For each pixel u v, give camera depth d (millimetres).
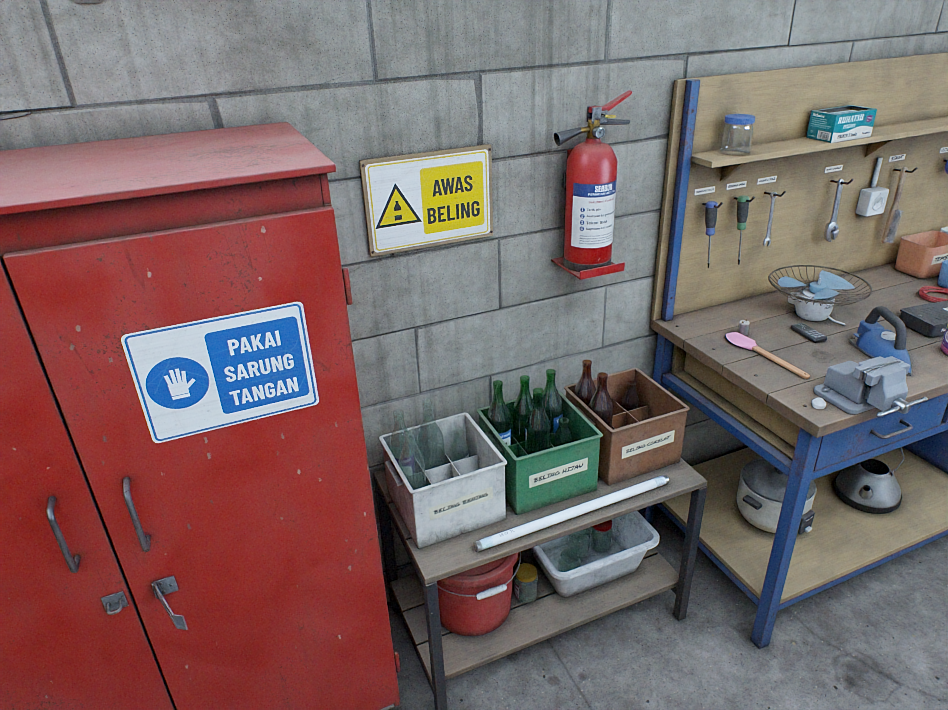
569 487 1864
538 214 1877
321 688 1675
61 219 1039
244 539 1397
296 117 1519
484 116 1694
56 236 1046
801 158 2143
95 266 1066
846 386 1724
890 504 2308
